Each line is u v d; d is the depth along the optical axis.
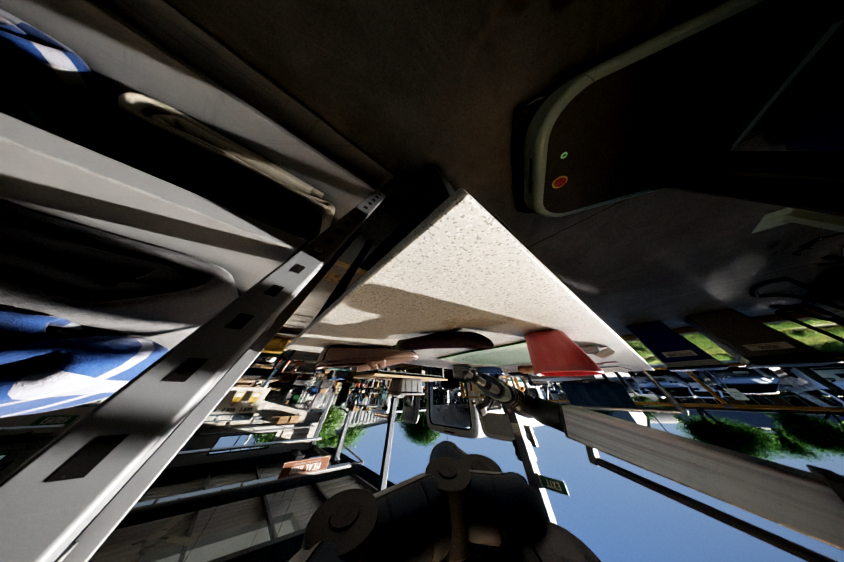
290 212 0.334
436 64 0.510
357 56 0.500
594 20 0.447
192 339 0.099
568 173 0.560
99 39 0.254
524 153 0.584
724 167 0.447
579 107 0.432
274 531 3.553
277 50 0.493
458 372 0.705
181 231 0.163
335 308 0.268
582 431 0.334
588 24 0.452
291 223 0.356
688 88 0.403
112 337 0.144
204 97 0.303
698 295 1.634
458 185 0.805
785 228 0.982
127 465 0.068
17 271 0.129
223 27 0.463
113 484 0.065
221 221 0.154
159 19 0.410
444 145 0.676
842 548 0.170
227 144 0.338
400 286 0.211
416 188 0.819
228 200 0.306
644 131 0.469
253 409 1.850
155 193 0.136
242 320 0.118
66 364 0.118
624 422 0.316
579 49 0.485
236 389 1.865
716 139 0.481
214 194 0.297
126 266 0.161
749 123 0.453
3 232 0.130
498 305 0.252
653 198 0.844
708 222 0.955
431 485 0.052
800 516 0.187
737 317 1.809
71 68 0.256
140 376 0.082
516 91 0.553
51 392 0.119
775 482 0.203
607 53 0.490
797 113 0.536
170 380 0.086
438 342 0.334
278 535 3.778
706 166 0.476
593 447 0.314
